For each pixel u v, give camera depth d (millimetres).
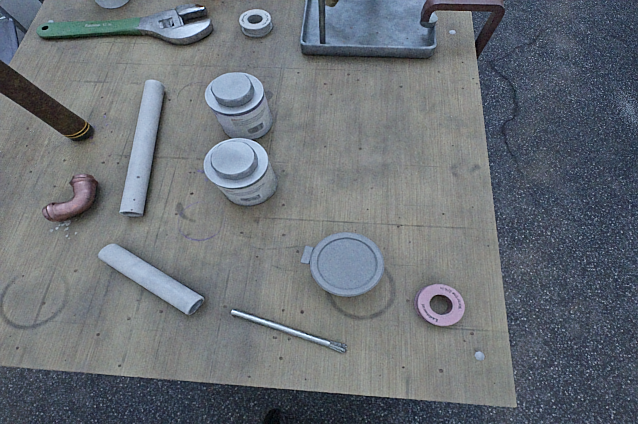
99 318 380
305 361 357
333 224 414
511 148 1409
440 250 398
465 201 420
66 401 1105
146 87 470
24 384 1127
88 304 386
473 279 384
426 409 1067
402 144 453
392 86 490
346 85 493
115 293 390
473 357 354
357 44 517
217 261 400
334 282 328
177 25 525
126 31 532
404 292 381
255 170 367
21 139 474
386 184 432
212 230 415
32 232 421
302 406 1080
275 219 418
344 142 457
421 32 522
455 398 341
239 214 422
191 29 521
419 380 348
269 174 389
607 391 1071
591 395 1069
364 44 516
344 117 472
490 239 401
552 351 1119
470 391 343
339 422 1061
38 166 457
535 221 1288
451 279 385
